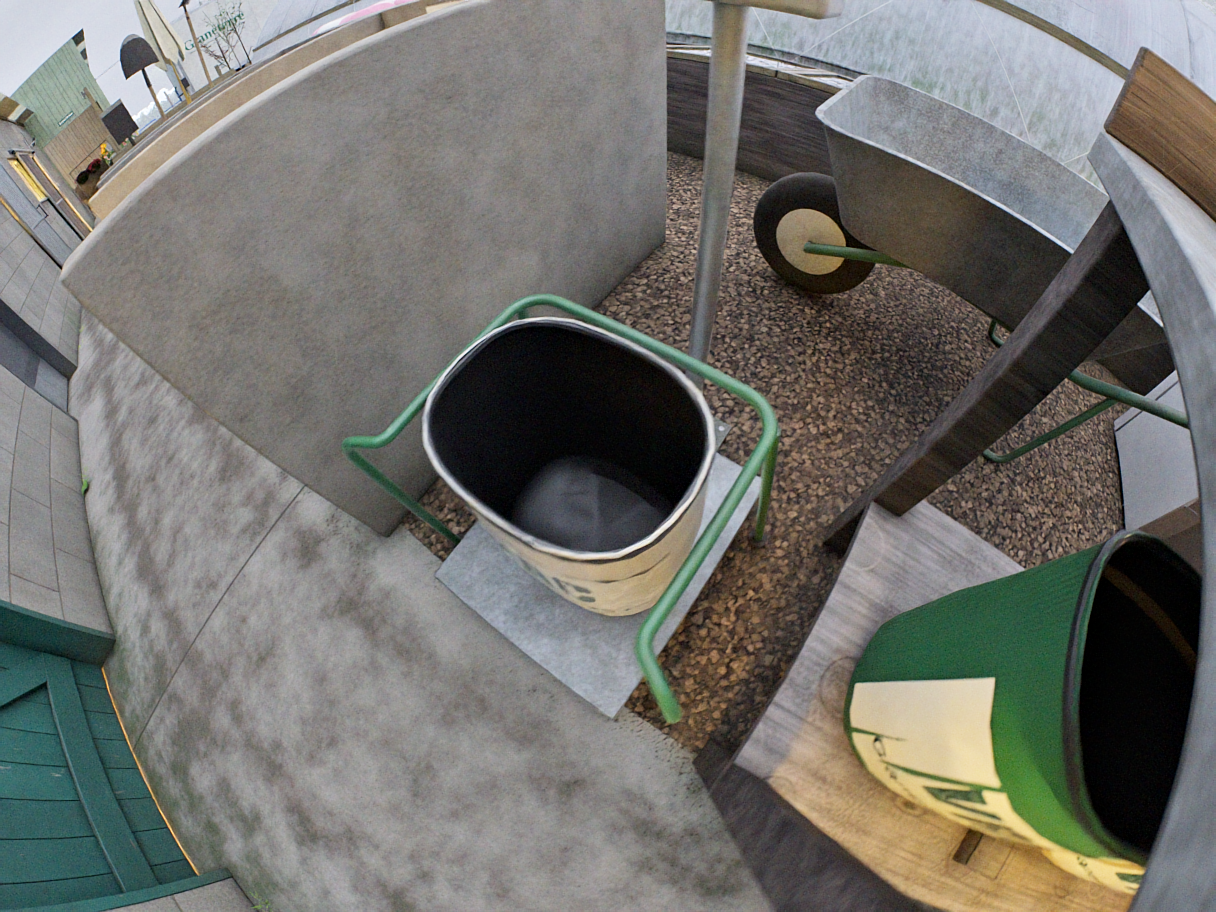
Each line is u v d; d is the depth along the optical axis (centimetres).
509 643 85.1
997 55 147.3
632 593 54.2
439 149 56.6
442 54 45.6
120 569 97.4
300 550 97.1
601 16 60.7
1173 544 64.1
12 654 45.8
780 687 55.9
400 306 68.7
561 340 57.7
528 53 56.2
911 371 107.7
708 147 43.8
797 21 209.4
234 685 81.2
